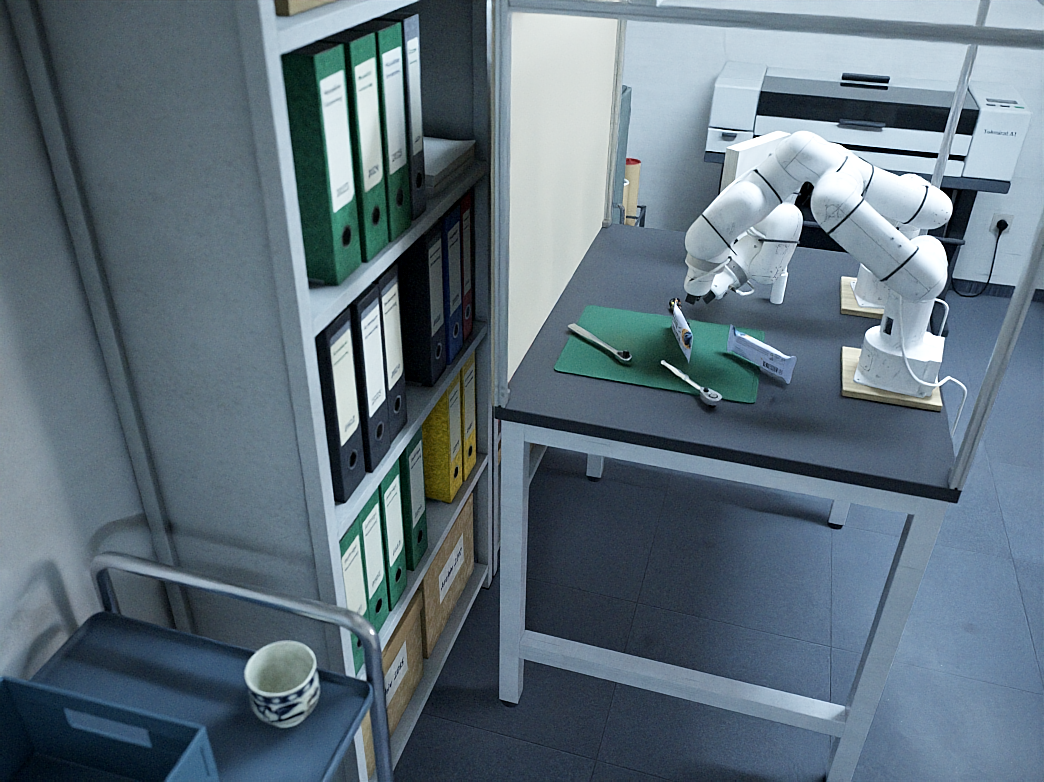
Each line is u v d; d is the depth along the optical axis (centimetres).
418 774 194.1
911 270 149.0
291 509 136.5
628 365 176.8
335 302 124.5
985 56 356.7
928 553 154.4
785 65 379.8
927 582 247.0
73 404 128.2
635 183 350.0
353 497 145.2
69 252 122.5
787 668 220.6
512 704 208.7
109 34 103.6
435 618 208.9
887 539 261.9
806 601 240.1
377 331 142.6
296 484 133.3
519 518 177.8
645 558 253.1
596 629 230.3
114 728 116.7
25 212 114.2
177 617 157.8
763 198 160.5
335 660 150.7
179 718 118.1
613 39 212.3
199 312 121.5
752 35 377.5
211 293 119.2
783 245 183.2
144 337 126.9
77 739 107.8
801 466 151.7
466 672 217.8
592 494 277.1
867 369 170.2
